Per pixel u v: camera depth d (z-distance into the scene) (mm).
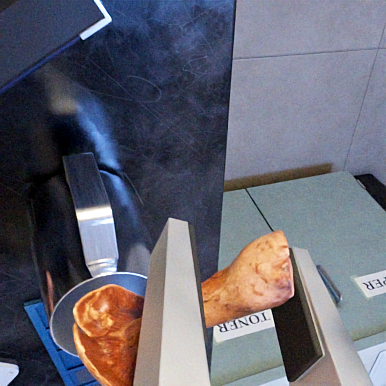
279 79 1360
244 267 103
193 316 88
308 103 1463
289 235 1348
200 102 343
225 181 1548
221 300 108
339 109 1531
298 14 1244
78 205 255
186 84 329
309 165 1655
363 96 1533
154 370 80
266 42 1263
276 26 1242
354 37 1363
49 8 195
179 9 292
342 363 99
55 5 195
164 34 299
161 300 90
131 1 278
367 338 1100
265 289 103
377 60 1455
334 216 1432
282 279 100
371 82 1506
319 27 1295
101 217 256
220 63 328
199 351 83
